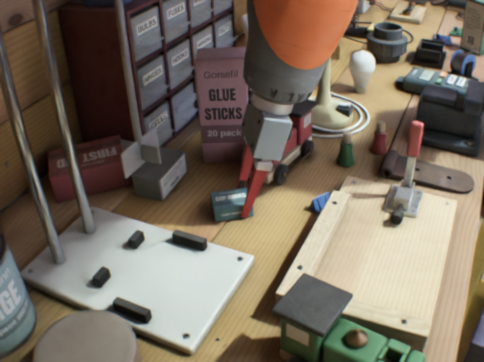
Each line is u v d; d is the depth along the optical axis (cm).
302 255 63.7
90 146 85.2
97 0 78.0
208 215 77.3
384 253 67.0
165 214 77.7
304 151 87.6
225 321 60.3
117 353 50.8
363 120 101.0
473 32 130.0
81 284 63.6
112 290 62.7
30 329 58.0
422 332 52.9
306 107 85.5
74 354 50.6
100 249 69.1
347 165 87.0
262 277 66.3
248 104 73.0
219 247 69.2
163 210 78.5
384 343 49.4
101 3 78.1
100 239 70.9
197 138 96.5
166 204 79.8
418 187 81.9
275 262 68.6
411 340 53.7
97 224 73.7
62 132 62.4
